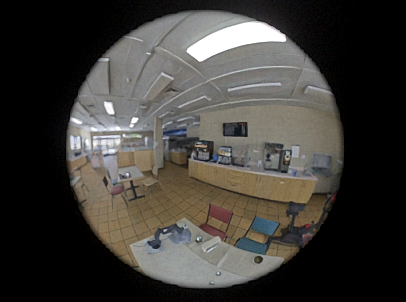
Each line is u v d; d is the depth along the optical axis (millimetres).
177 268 180
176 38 400
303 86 638
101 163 2774
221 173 2617
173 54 676
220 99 2319
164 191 2386
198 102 2400
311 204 802
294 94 1045
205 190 2668
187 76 1273
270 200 1726
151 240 386
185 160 5613
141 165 3657
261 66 760
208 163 2872
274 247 441
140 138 9155
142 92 1531
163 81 1220
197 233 592
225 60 833
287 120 1789
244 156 2352
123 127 5349
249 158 2709
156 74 1049
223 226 1231
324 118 757
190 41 484
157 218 1273
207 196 2330
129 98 1569
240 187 2244
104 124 3090
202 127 3872
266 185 1777
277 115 1983
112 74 514
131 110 2471
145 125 5779
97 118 1843
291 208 517
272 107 2042
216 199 2181
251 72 984
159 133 4185
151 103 2303
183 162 5480
